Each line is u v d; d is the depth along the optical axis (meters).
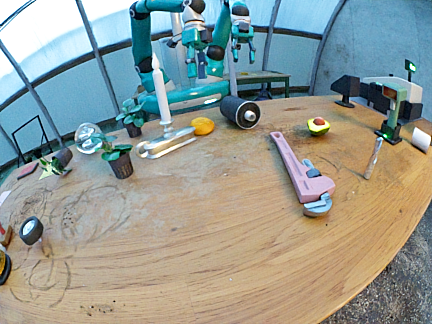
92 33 1.530
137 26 0.567
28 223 0.228
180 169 0.393
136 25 0.561
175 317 0.155
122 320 0.148
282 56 2.644
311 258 0.192
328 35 2.206
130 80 2.365
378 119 0.531
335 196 0.269
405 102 0.499
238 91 2.990
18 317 0.094
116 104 2.538
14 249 0.212
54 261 0.209
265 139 0.459
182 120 0.644
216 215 0.279
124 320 0.148
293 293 0.161
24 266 0.186
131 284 0.191
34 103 1.903
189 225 0.269
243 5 0.510
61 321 0.125
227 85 0.964
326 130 0.417
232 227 0.257
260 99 2.450
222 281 0.191
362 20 1.369
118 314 0.154
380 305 0.516
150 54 0.777
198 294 0.179
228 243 0.235
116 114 2.615
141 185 0.363
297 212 0.259
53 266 0.201
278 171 0.348
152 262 0.220
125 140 0.570
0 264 0.145
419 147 0.317
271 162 0.375
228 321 0.147
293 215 0.256
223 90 0.937
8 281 0.144
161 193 0.336
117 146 0.372
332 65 2.469
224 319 0.150
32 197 0.367
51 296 0.154
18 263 0.187
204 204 0.302
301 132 0.474
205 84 0.923
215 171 0.373
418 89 0.453
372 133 0.436
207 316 0.155
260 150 0.418
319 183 0.269
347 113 0.586
